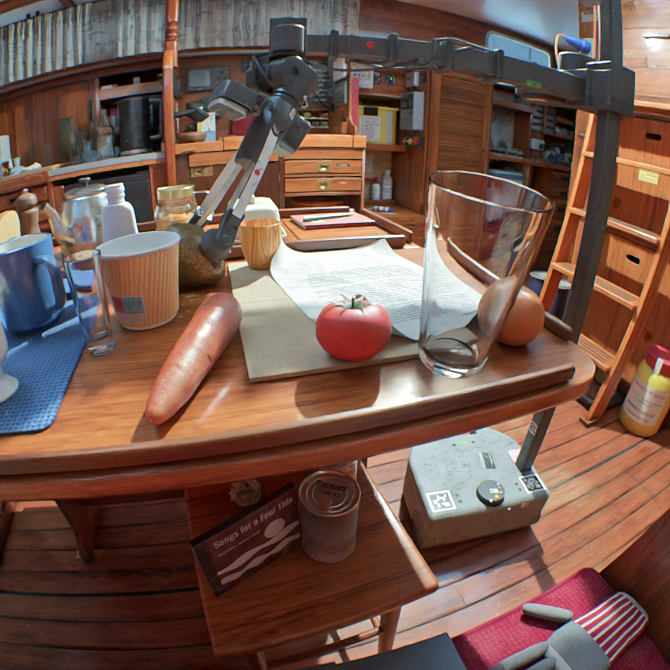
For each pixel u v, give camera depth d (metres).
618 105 0.517
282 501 0.442
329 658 0.664
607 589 0.382
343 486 0.473
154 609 0.728
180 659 0.626
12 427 0.226
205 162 1.637
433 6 1.851
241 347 0.346
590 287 0.710
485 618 0.731
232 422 0.258
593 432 1.297
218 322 0.312
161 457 0.214
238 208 0.435
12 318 0.331
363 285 0.471
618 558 0.390
